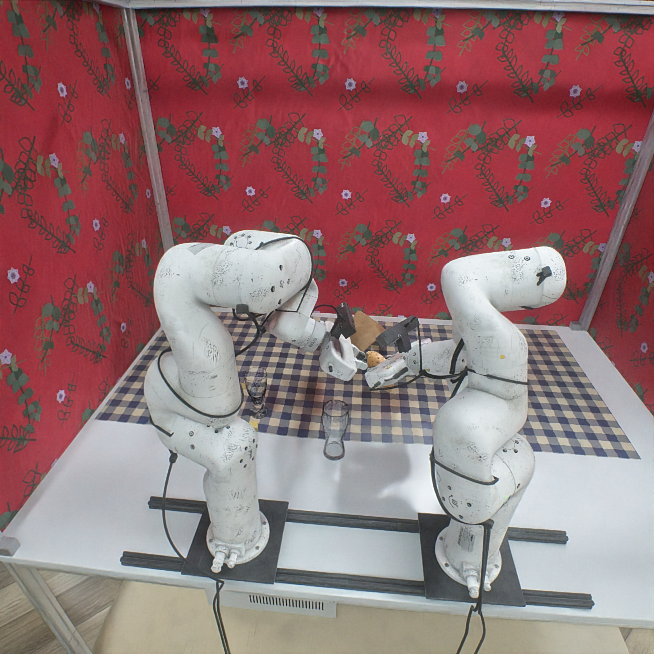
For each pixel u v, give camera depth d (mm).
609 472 1050
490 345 594
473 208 1444
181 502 949
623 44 1167
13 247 888
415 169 1396
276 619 1308
